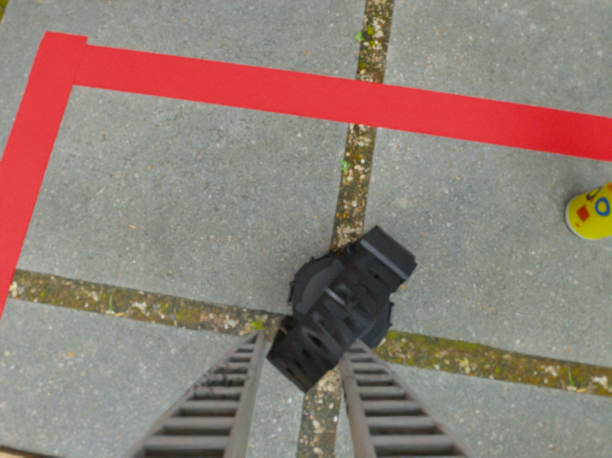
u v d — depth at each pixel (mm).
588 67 239
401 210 221
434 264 215
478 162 227
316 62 240
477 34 243
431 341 207
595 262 215
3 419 199
